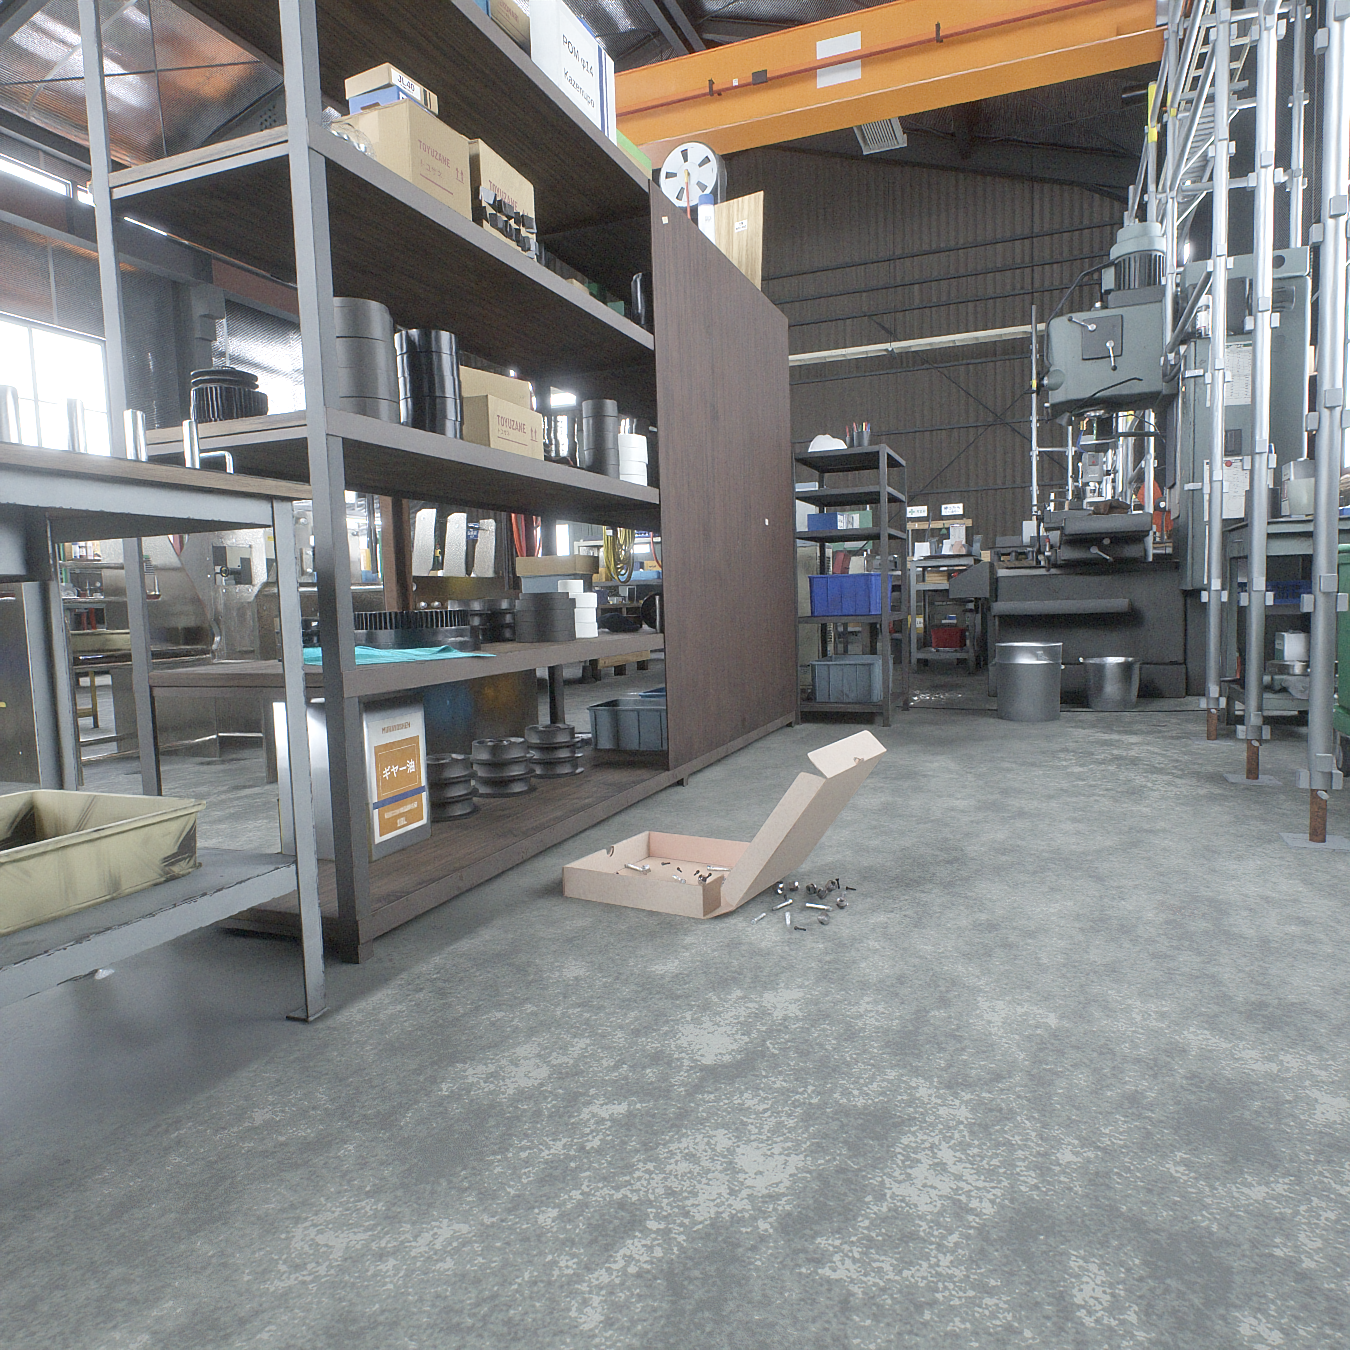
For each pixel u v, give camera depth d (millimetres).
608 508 3292
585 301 2572
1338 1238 935
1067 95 12082
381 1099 1260
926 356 14792
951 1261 921
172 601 4296
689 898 1938
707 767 3645
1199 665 5375
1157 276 5455
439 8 2052
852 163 14948
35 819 1569
